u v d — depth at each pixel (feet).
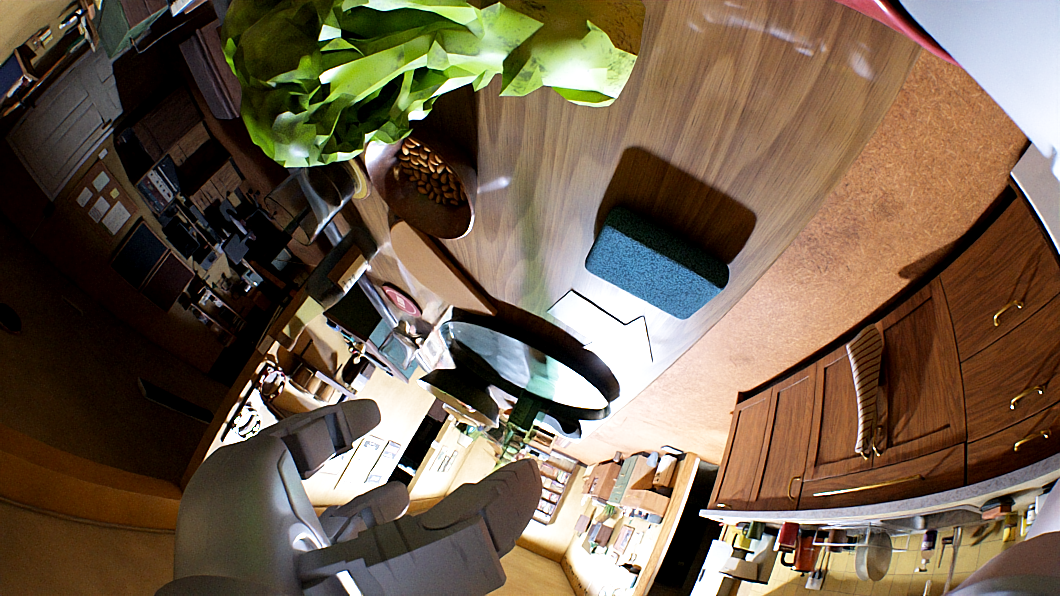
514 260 1.169
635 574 9.800
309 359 6.462
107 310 6.922
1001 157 1.017
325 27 0.239
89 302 5.728
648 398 9.486
